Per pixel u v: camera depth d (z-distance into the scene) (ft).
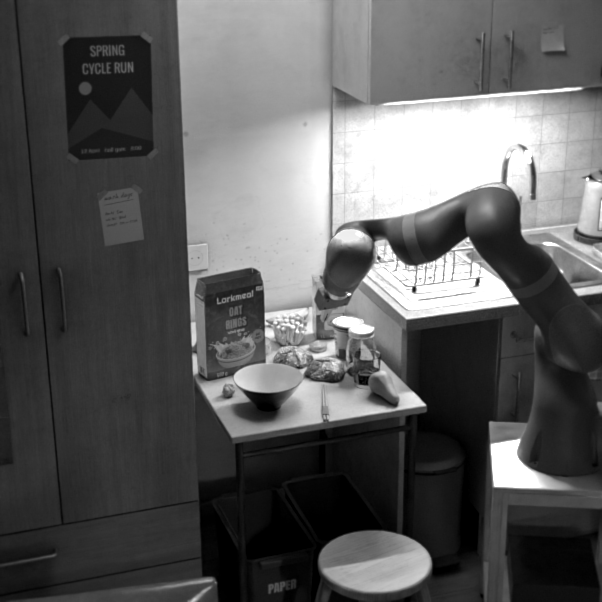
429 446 12.635
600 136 13.684
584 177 13.321
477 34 11.678
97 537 11.042
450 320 11.513
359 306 12.506
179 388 10.798
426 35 11.510
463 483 12.811
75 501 10.844
